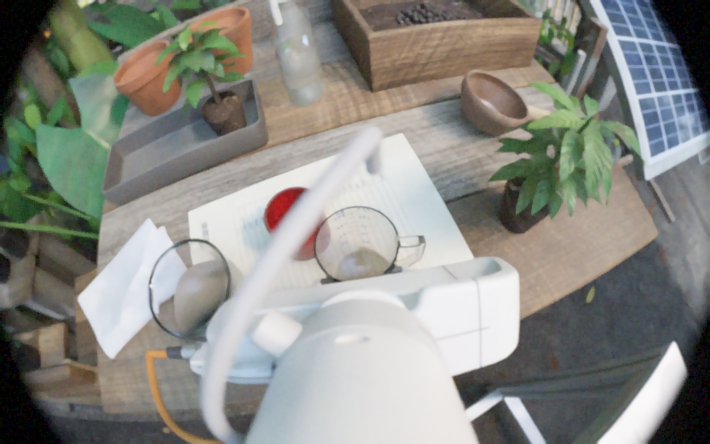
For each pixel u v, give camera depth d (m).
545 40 1.273
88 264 0.995
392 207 0.371
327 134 0.435
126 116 0.534
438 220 0.358
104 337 0.305
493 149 0.399
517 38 0.421
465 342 0.162
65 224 1.349
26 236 0.647
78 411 0.911
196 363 0.163
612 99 1.483
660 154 0.463
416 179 0.386
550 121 0.191
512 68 0.479
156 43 0.467
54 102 0.625
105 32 0.492
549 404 0.847
